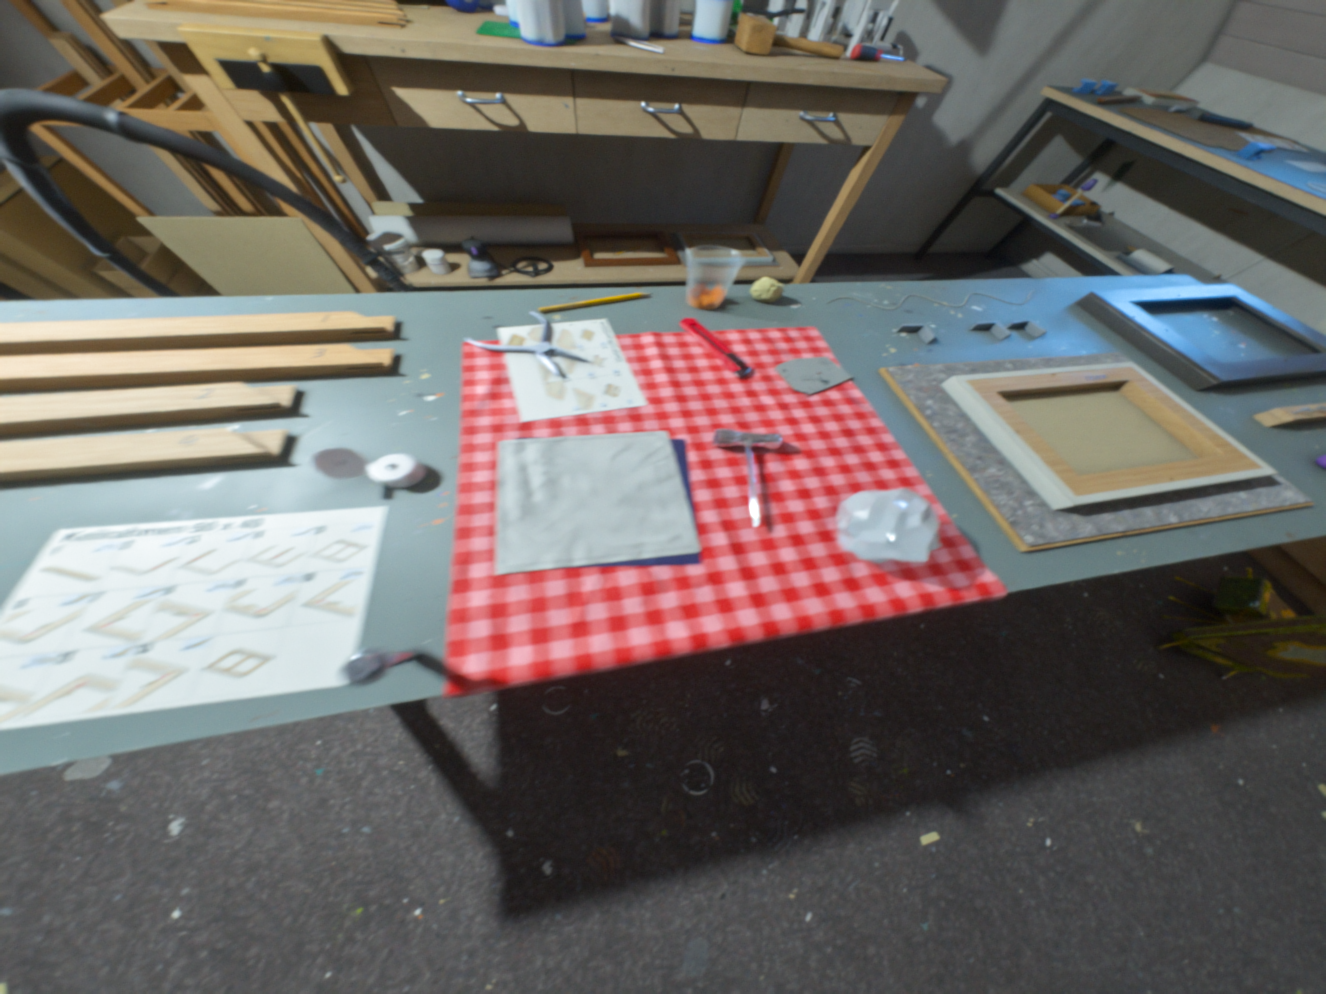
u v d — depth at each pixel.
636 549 0.324
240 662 0.259
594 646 0.280
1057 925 0.770
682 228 1.768
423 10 0.919
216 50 0.724
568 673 0.272
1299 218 1.068
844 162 1.706
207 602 0.278
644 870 0.764
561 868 0.756
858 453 0.404
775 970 0.707
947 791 0.874
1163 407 0.446
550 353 0.445
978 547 0.355
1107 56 1.472
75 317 0.418
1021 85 1.522
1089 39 1.413
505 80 0.879
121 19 0.700
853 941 0.735
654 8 0.920
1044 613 1.123
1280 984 0.750
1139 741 0.961
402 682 0.261
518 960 0.688
